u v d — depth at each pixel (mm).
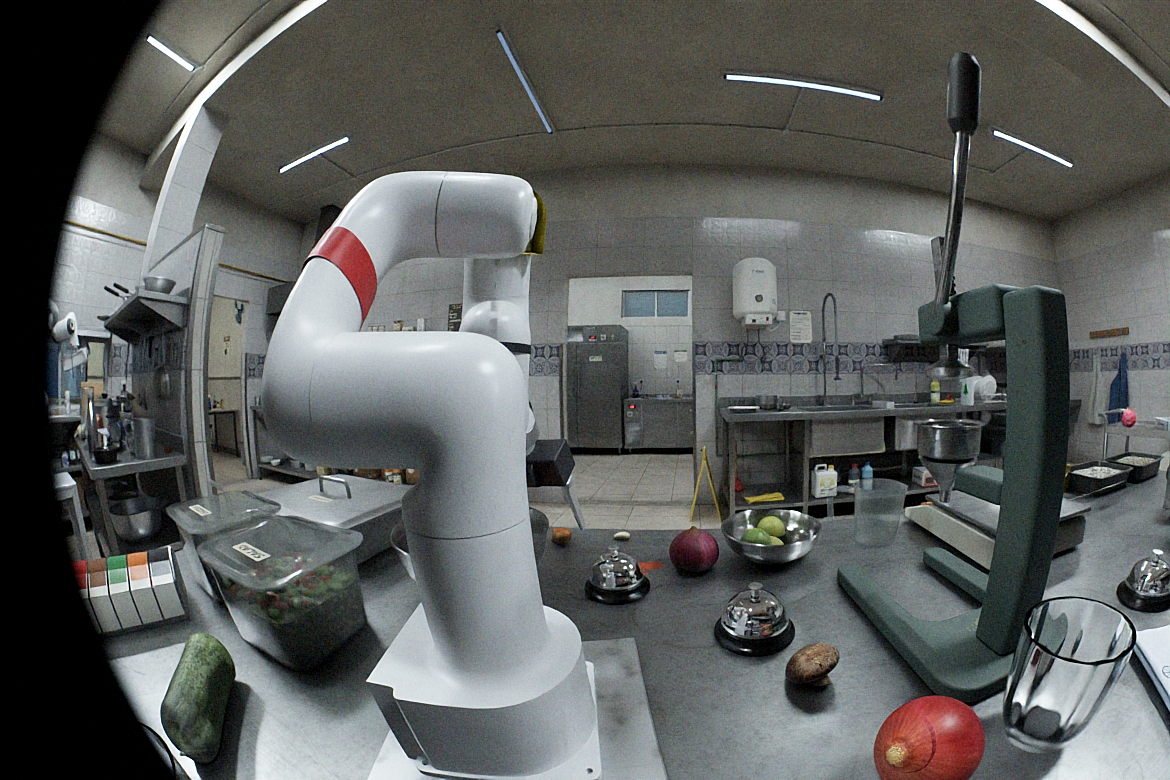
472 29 1402
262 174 1687
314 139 1702
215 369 2676
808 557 520
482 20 1360
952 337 323
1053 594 307
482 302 357
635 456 5644
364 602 280
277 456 2651
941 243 353
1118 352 2978
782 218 3486
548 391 3277
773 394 3360
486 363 179
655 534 617
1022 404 239
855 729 200
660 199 3386
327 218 2773
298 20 545
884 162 3232
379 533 408
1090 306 3365
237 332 2771
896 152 3027
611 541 579
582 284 6383
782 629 322
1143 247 2455
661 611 384
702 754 187
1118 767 71
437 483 155
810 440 2853
